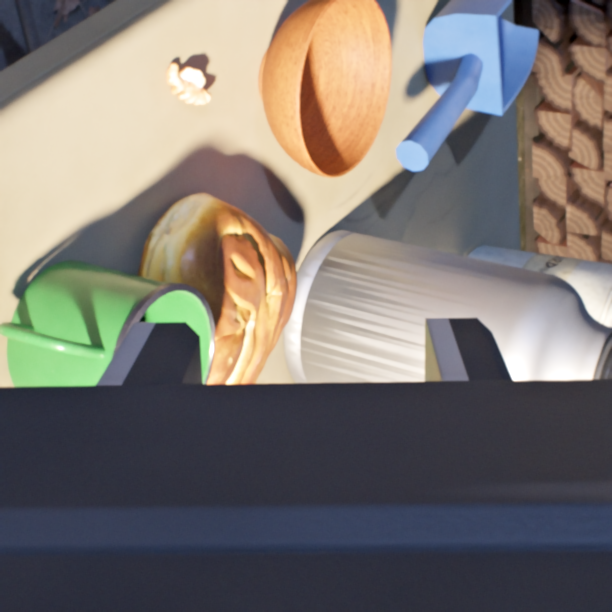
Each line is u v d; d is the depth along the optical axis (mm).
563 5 2729
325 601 86
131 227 761
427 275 896
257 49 834
